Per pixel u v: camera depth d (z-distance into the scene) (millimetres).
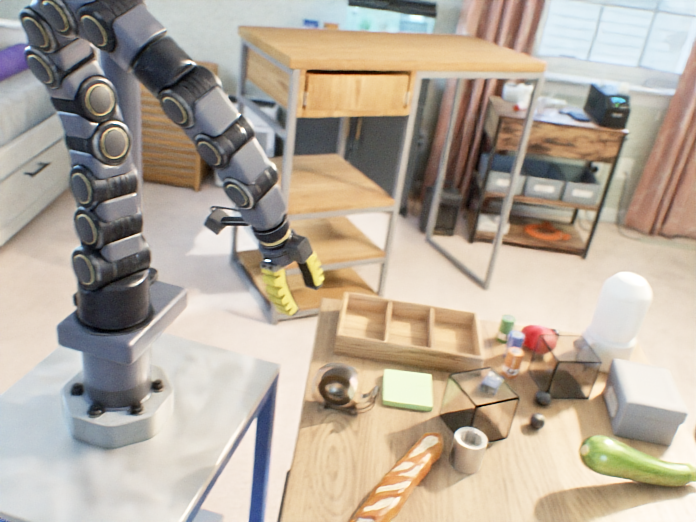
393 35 2672
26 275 2665
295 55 2123
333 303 1305
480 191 3312
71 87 807
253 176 746
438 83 3615
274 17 3513
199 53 3625
